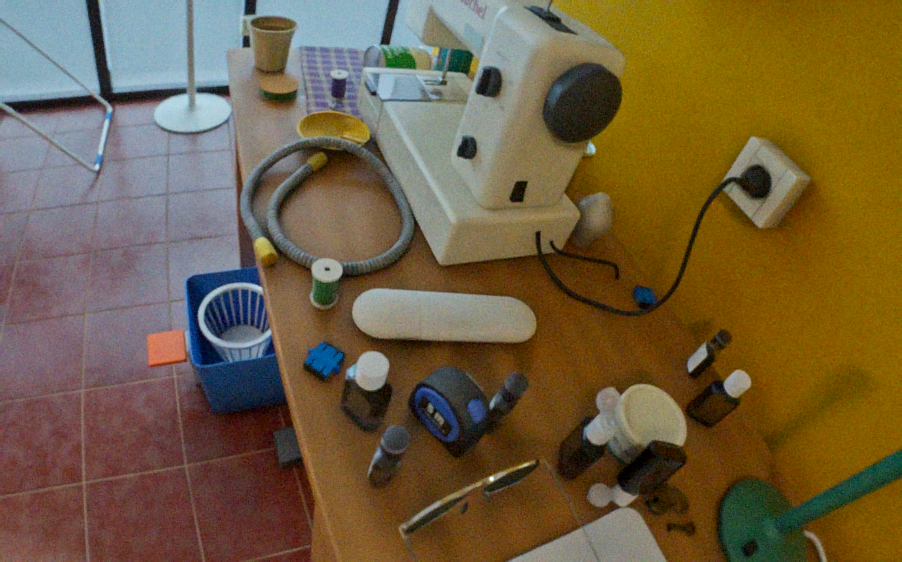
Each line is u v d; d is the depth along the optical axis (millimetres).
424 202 609
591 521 426
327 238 583
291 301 507
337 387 456
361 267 548
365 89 756
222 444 1103
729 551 419
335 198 636
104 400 1072
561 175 568
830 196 476
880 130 409
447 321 510
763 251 572
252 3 1876
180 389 1162
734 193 553
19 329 1107
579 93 437
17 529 813
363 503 388
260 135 690
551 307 604
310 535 1022
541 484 441
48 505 867
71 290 1240
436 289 574
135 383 1131
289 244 540
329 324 501
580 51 442
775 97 516
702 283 669
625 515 433
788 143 514
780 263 551
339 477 398
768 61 513
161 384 1153
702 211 502
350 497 389
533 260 655
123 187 1567
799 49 472
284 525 1020
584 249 704
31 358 1069
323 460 404
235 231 1573
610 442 479
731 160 595
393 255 573
